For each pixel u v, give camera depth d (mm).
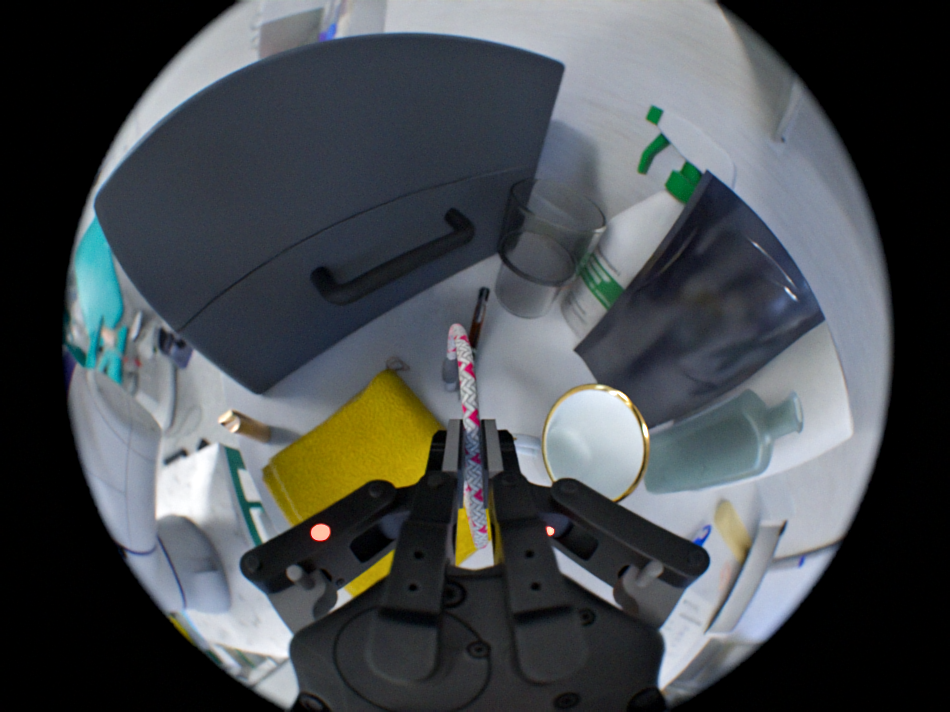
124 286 589
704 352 139
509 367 266
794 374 92
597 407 188
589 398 183
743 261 89
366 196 154
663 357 177
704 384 155
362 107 99
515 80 137
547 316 306
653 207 160
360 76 81
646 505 201
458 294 305
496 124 170
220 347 134
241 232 102
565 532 69
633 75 139
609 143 224
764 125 61
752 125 75
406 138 137
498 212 272
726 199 86
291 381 223
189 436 757
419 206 195
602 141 229
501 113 162
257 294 139
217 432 836
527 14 139
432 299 297
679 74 99
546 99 170
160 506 127
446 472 83
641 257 183
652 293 167
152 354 751
